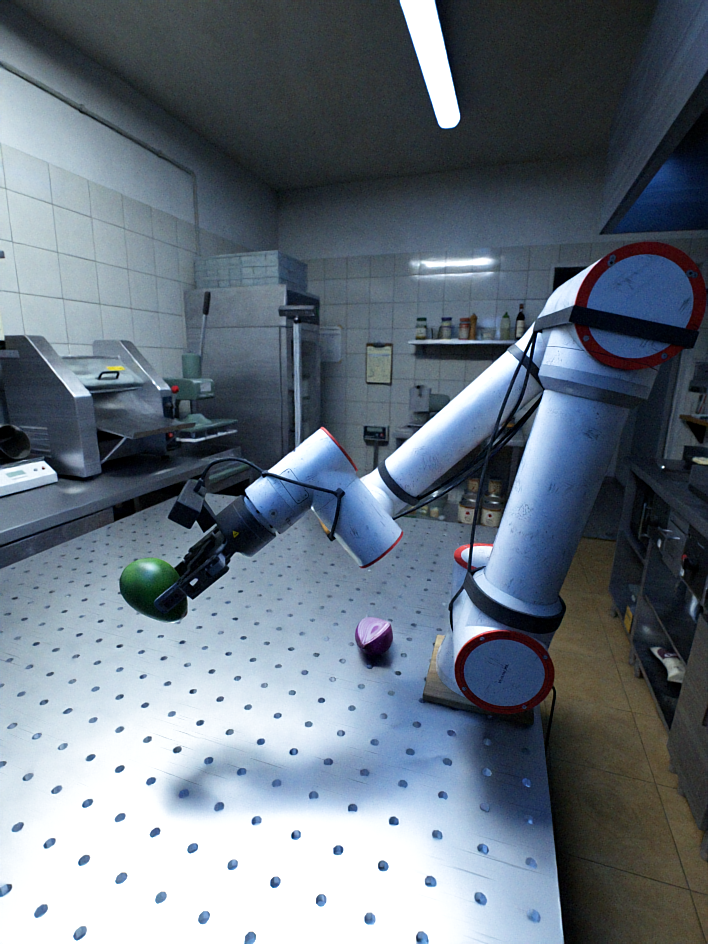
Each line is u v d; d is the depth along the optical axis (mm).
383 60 2007
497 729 641
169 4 1673
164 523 1442
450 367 3503
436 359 3525
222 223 3021
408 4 1560
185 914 412
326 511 580
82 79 1958
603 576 2858
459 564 678
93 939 388
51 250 1922
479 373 3440
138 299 2409
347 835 491
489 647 515
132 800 524
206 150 2791
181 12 1715
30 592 996
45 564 1136
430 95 2159
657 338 407
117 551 1224
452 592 697
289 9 1704
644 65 1417
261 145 2848
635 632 1912
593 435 453
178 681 729
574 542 494
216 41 1886
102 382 1868
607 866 1168
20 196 1771
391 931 402
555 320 464
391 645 835
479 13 1707
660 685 1651
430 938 397
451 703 681
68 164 1948
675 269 392
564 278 6332
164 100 2334
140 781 549
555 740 1589
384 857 468
